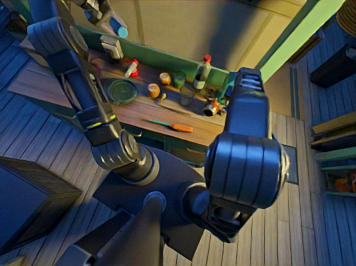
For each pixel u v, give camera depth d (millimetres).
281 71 2349
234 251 1402
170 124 797
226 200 208
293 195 1680
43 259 1190
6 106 1545
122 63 911
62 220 1288
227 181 163
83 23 1057
